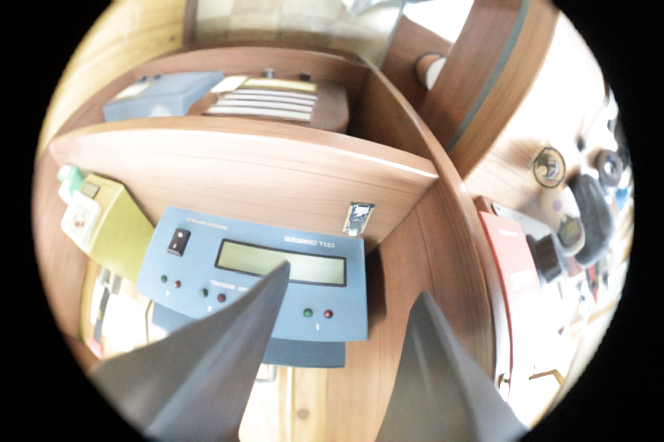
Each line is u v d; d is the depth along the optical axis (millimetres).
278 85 281
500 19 79
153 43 245
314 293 137
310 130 103
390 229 163
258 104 222
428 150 128
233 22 437
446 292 87
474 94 181
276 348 117
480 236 81
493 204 140
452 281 85
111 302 172
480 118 115
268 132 94
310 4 420
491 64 135
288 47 513
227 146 94
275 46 504
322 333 118
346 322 127
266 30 501
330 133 106
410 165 108
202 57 277
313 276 144
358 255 166
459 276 81
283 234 161
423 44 396
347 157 101
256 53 300
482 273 67
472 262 75
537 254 104
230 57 296
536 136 84
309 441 147
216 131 86
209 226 145
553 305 79
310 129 104
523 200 152
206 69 306
